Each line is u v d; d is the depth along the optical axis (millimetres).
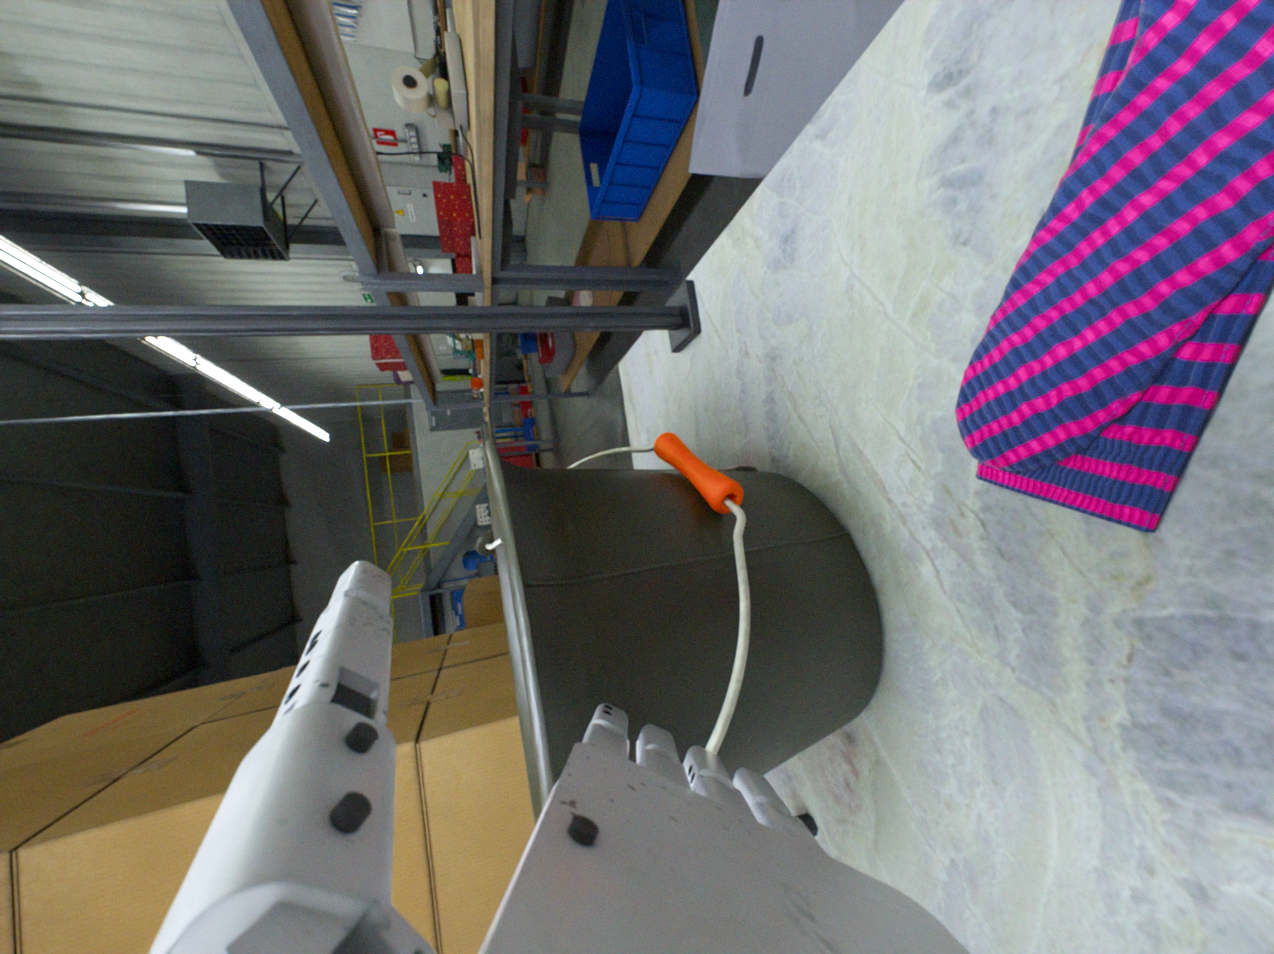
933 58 232
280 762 57
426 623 9940
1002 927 252
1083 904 214
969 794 261
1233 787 165
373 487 14294
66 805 739
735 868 74
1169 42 154
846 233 295
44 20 3282
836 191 298
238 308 379
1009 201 208
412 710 928
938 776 279
